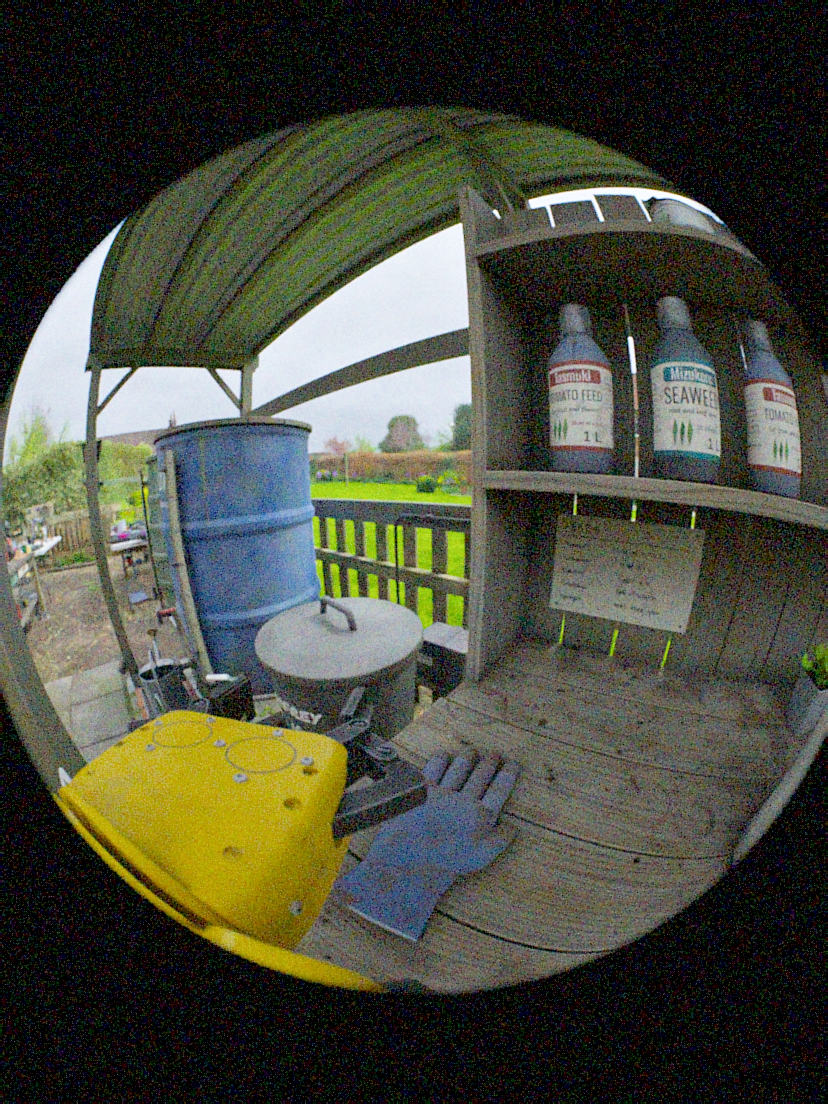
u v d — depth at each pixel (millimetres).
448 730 368
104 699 1223
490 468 399
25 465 3650
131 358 1149
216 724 113
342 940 109
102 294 572
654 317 341
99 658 1608
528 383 484
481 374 363
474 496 407
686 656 417
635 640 474
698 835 143
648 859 146
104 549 1244
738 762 203
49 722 96
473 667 461
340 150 400
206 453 765
